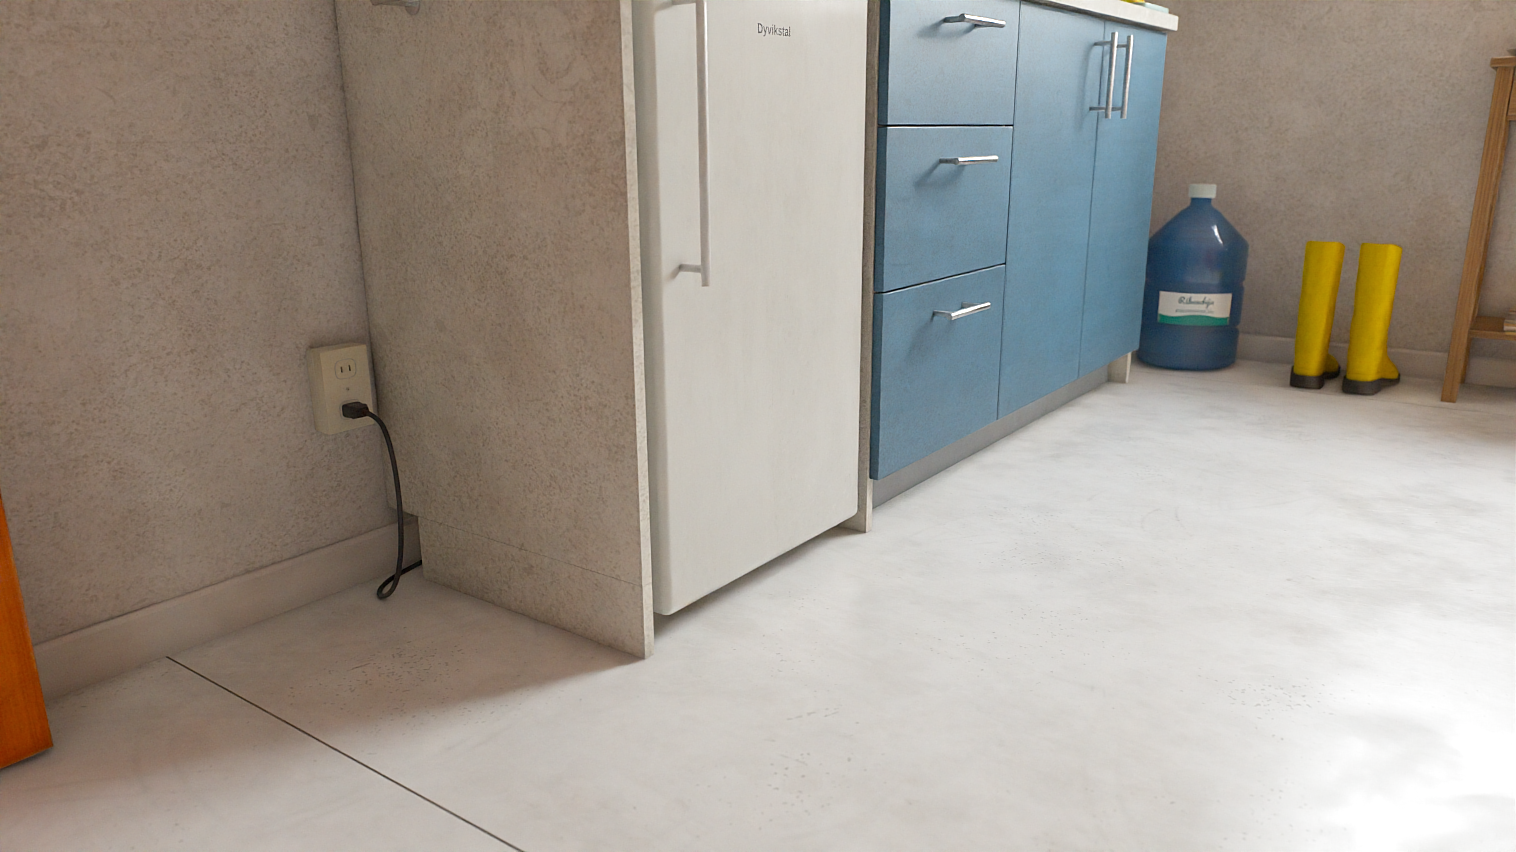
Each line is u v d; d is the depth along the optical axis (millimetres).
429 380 1500
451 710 1249
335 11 1445
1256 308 3077
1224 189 3057
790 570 1639
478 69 1305
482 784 1106
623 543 1340
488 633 1440
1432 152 2748
